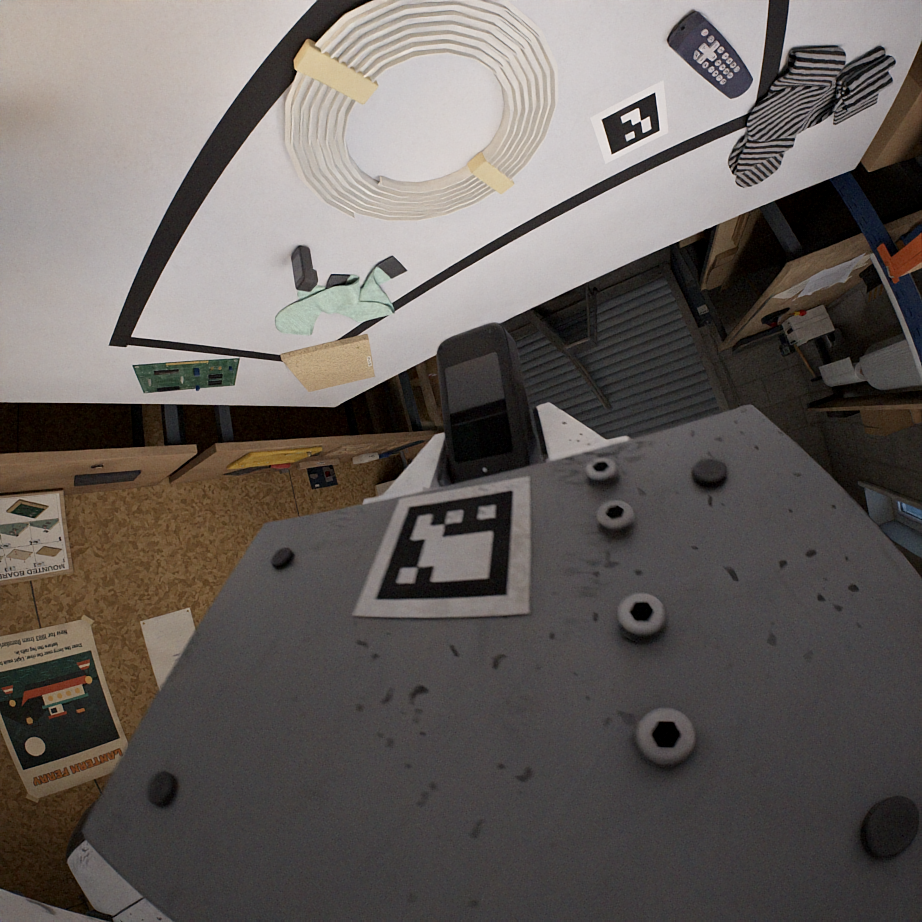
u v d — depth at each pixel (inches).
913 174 17.40
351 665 1.99
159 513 50.41
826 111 10.66
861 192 18.61
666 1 7.23
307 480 76.46
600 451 2.79
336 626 2.32
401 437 69.43
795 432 77.53
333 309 24.03
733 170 16.42
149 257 14.50
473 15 7.85
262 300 21.49
